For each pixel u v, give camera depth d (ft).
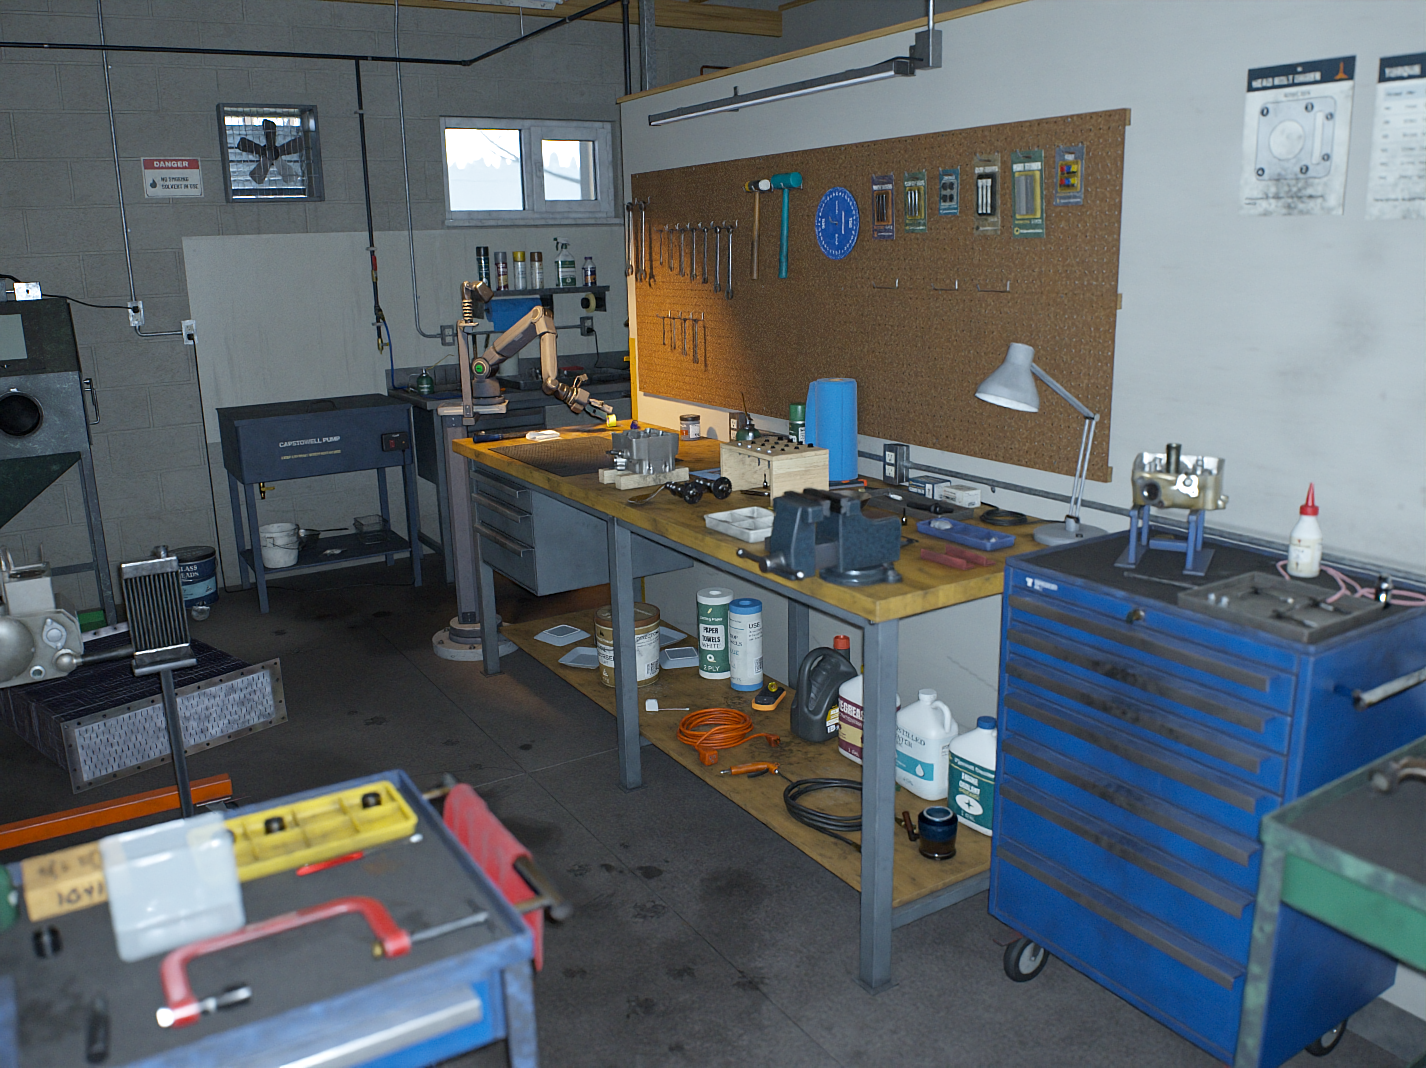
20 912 4.388
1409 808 4.940
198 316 17.167
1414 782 5.176
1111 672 6.570
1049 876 7.241
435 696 13.463
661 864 9.664
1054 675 7.051
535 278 19.520
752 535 8.450
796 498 7.272
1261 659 5.837
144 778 11.427
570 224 20.103
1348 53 6.441
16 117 15.384
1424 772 4.951
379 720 12.795
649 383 14.180
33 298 15.034
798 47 21.117
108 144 16.062
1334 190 6.629
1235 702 5.985
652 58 13.505
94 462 16.794
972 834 8.871
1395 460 6.588
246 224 17.279
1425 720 6.431
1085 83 8.063
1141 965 6.823
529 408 18.202
